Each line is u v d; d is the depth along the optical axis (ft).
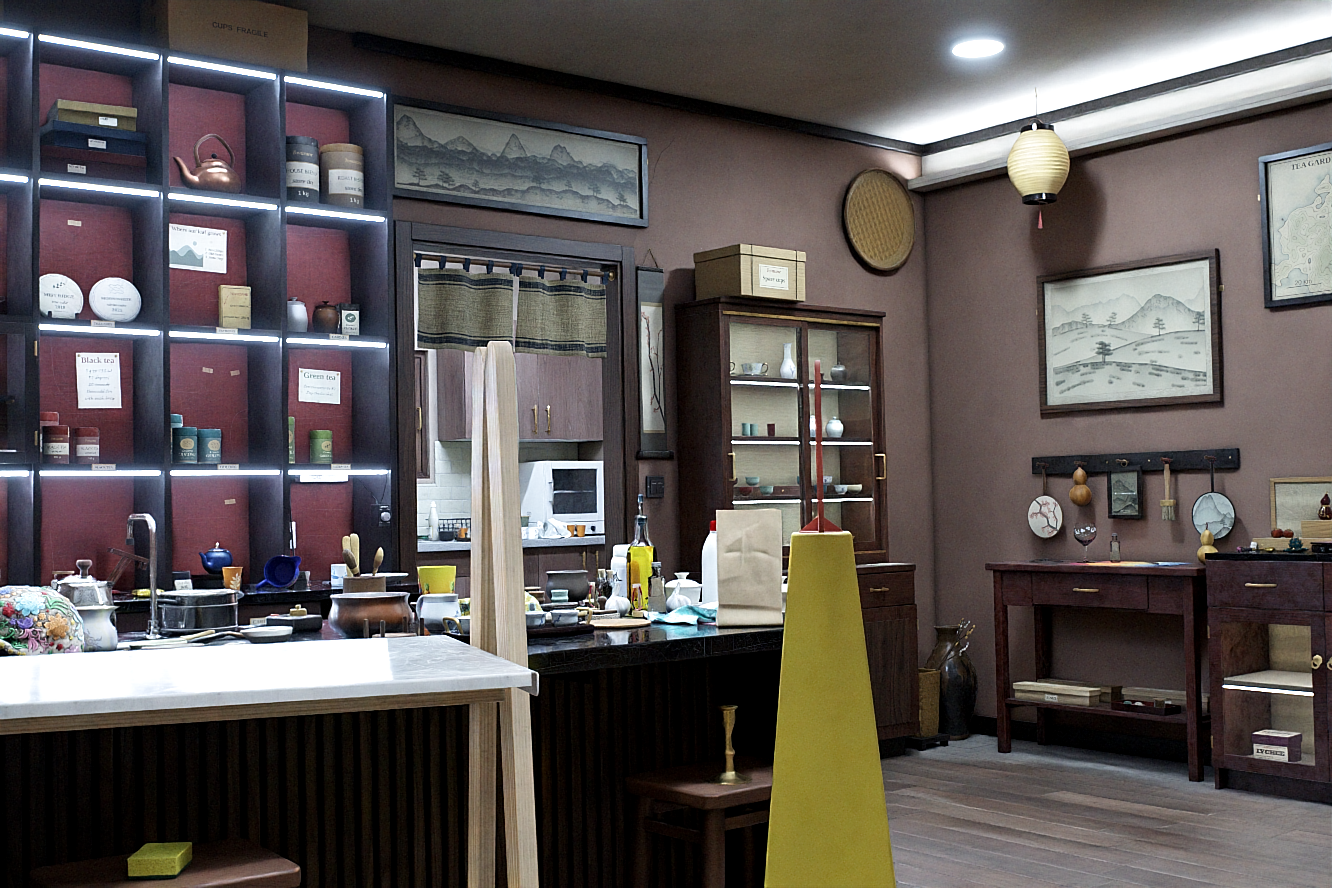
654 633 9.164
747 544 9.490
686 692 10.267
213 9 14.681
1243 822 15.536
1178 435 19.149
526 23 16.445
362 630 8.818
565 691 9.694
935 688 20.673
